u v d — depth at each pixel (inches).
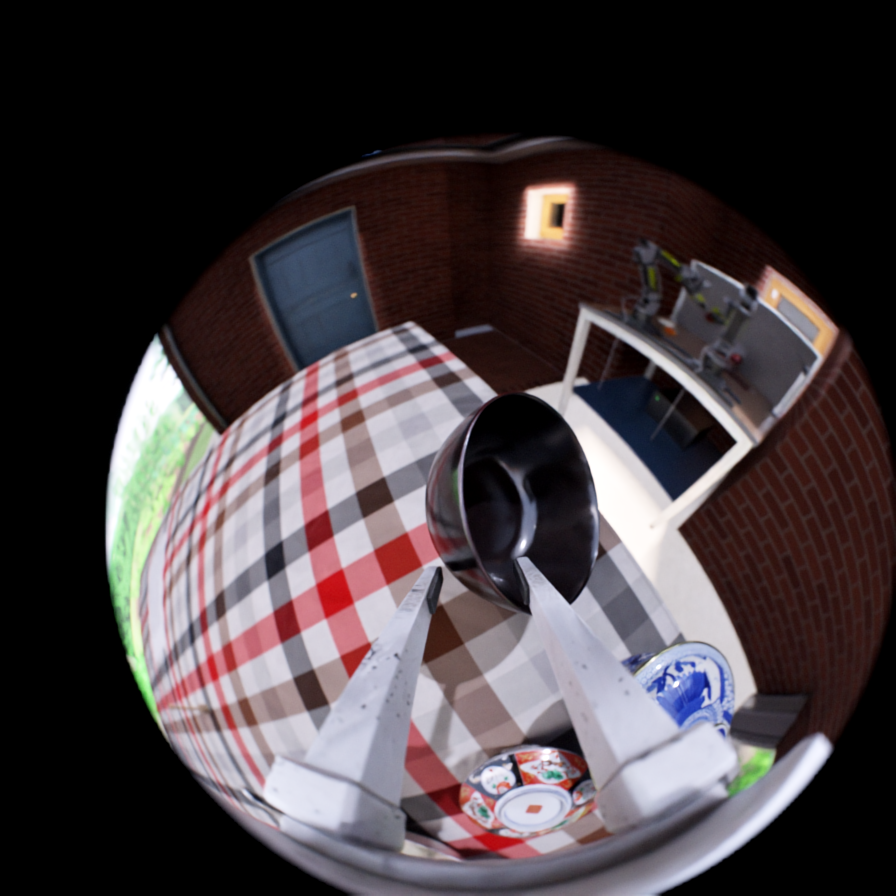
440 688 7.70
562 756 4.93
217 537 9.28
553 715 7.38
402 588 9.18
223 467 11.90
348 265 41.93
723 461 27.37
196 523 9.50
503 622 8.85
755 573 32.03
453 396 13.88
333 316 59.57
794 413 20.43
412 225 33.76
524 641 8.57
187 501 10.34
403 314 71.04
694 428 43.43
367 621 8.53
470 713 7.35
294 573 9.03
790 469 19.06
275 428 13.32
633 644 8.50
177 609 6.05
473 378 14.78
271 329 39.20
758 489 26.93
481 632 8.66
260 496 10.69
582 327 38.49
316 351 67.93
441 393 14.02
